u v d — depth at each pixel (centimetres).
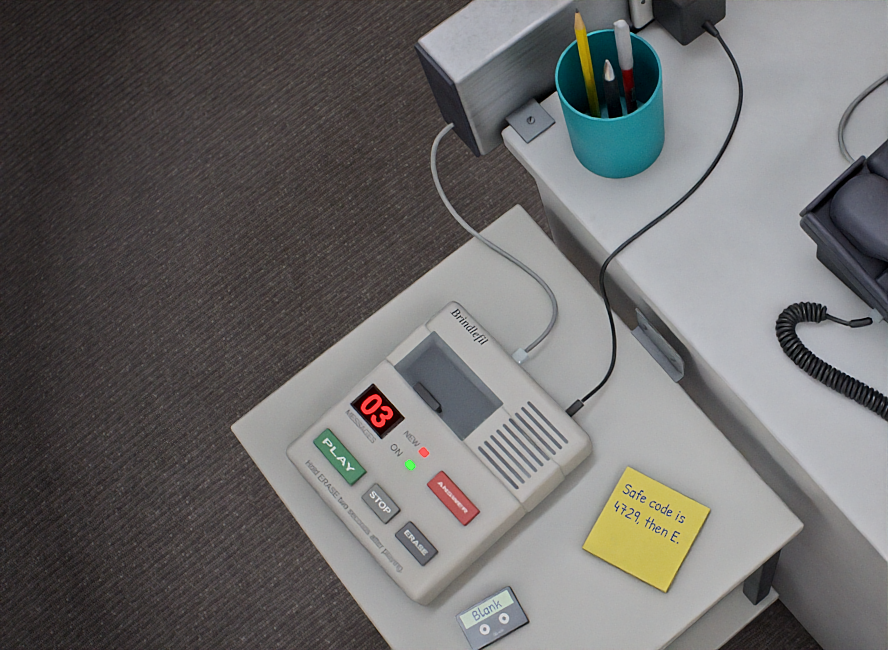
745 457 115.3
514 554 101.9
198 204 182.1
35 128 187.6
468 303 109.2
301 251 179.1
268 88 188.4
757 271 98.7
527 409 101.1
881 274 91.4
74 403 172.2
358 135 185.1
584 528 102.4
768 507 102.7
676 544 100.9
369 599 100.9
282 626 161.3
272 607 162.2
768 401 95.2
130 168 184.6
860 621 123.1
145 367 173.8
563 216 110.4
